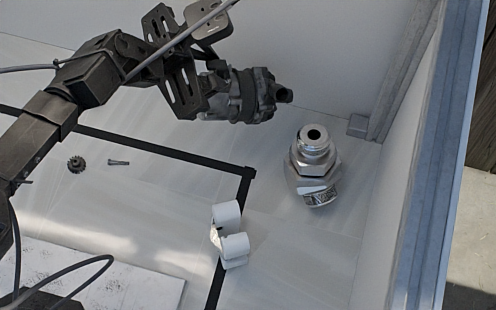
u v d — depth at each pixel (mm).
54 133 763
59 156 1185
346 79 1127
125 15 1130
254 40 1099
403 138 960
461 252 1888
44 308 990
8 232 671
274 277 1115
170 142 1202
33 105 776
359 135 1208
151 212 1151
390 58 1051
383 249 879
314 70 1128
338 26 1017
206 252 1128
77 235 1131
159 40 918
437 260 554
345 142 1213
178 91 946
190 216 1151
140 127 1211
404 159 898
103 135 1203
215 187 1172
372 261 953
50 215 1143
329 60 1094
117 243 1128
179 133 1209
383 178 1070
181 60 932
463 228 1915
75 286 1089
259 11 1034
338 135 1218
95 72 788
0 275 1092
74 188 1163
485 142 1823
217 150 1199
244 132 1214
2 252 675
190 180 1176
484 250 1893
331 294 1108
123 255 1121
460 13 656
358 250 1138
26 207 1147
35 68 827
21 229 1132
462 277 1861
